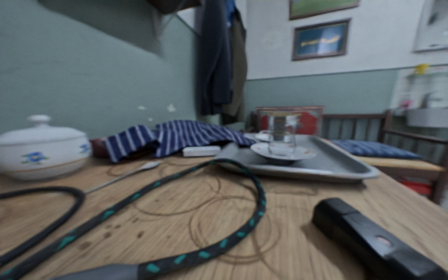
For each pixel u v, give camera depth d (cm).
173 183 20.1
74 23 32.1
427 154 159.4
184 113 72.8
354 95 168.6
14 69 25.2
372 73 159.5
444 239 11.0
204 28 73.9
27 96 26.7
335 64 168.1
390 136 153.2
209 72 74.8
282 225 12.5
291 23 173.0
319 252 10.1
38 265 9.5
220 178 21.3
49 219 13.6
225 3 76.9
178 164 27.1
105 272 7.7
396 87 155.7
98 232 12.1
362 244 8.8
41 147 19.2
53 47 29.4
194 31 76.9
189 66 74.5
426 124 132.5
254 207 14.9
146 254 10.2
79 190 17.0
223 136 37.0
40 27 27.6
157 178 21.6
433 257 9.7
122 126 43.6
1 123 24.3
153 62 53.0
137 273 8.0
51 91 29.5
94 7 35.4
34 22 26.9
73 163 22.2
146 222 13.1
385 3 145.2
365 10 150.7
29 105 26.9
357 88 166.4
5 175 23.3
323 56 168.4
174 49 63.1
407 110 143.6
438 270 7.2
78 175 23.0
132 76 45.7
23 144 18.3
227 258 9.8
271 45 184.4
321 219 11.5
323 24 162.2
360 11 152.1
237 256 9.9
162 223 12.9
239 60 111.0
